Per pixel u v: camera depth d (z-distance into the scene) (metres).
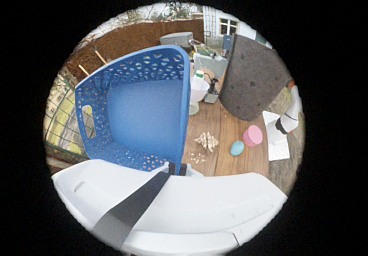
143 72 0.112
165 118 0.187
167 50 0.054
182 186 0.057
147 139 0.220
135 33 1.285
